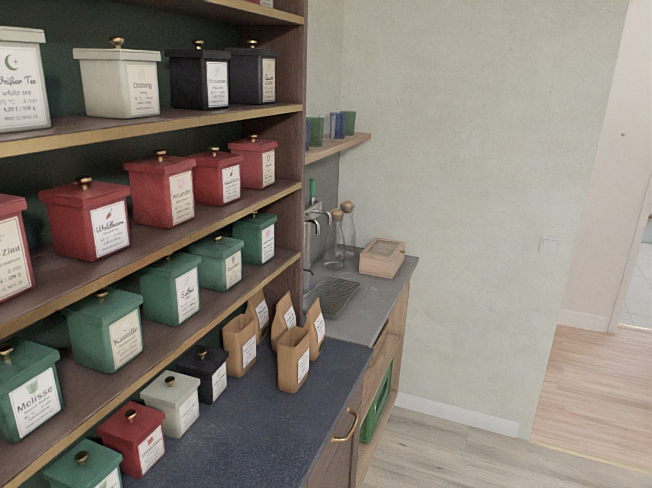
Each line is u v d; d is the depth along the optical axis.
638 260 4.828
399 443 2.321
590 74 1.776
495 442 2.345
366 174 2.233
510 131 1.944
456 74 1.951
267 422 1.163
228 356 1.260
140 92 0.794
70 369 0.849
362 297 1.829
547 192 1.966
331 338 1.555
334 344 1.508
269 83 1.204
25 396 0.676
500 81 1.899
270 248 1.361
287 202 1.411
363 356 1.450
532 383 2.260
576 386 2.796
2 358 0.682
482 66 1.905
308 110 1.850
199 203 1.113
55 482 0.849
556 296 2.088
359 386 1.497
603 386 2.802
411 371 2.488
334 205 2.281
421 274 2.292
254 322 1.352
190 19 1.099
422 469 2.170
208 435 1.114
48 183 0.820
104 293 0.836
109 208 0.772
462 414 2.449
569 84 1.813
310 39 1.763
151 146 1.047
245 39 1.296
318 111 1.946
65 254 0.777
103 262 0.765
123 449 0.964
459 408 2.449
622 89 2.905
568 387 2.785
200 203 1.109
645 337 3.360
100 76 0.765
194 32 1.120
